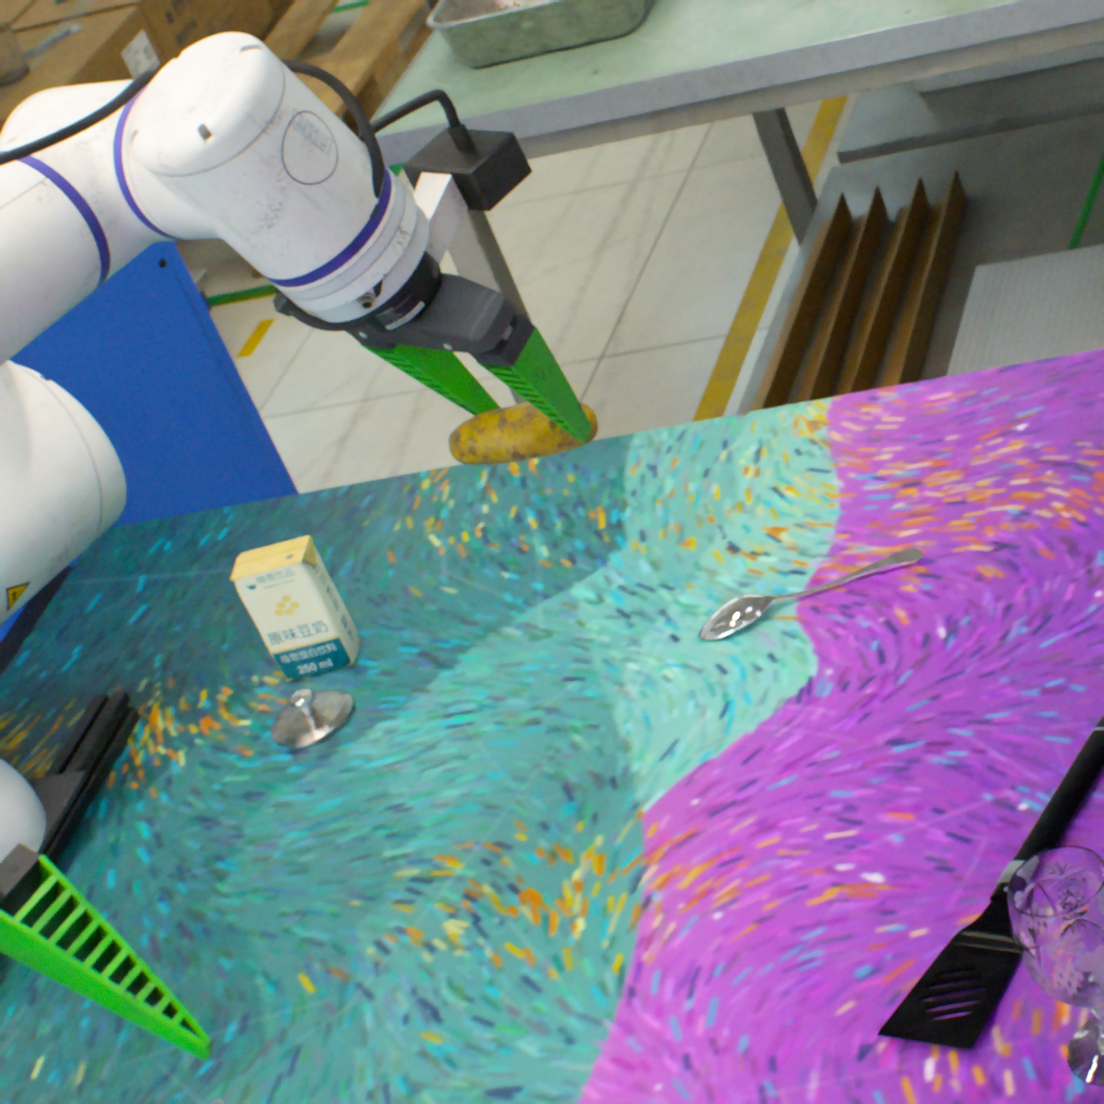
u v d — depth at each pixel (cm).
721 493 220.3
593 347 411.0
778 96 271.9
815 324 352.2
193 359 274.1
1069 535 200.4
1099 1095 152.4
